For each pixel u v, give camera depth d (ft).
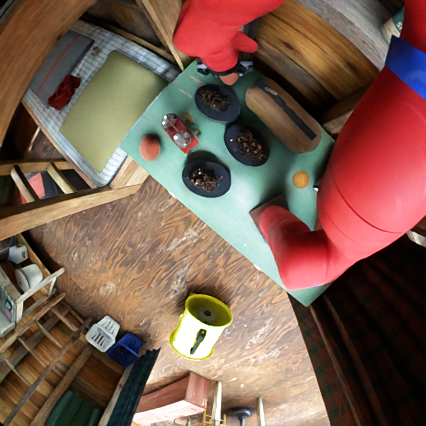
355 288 1.849
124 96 2.921
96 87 2.901
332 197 0.451
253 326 5.531
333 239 0.533
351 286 1.945
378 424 0.509
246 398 6.496
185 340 4.339
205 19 0.471
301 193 1.938
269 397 6.436
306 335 2.055
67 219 5.268
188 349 4.339
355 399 0.843
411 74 0.175
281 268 1.002
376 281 1.640
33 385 2.325
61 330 5.030
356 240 0.442
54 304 5.167
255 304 5.362
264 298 5.306
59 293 5.952
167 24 1.313
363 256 0.534
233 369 6.026
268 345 5.678
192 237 5.081
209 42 0.638
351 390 0.949
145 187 4.910
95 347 5.469
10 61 0.463
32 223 1.767
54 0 0.366
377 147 0.288
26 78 0.674
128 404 3.393
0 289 3.145
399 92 0.220
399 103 0.227
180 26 0.560
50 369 3.190
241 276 5.208
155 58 2.757
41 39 0.542
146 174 4.624
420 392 0.447
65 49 2.631
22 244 4.897
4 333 2.825
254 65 2.552
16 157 4.738
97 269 5.515
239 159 1.806
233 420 7.165
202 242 5.089
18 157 4.837
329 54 1.297
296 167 1.892
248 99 1.516
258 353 5.778
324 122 1.729
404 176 0.258
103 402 3.878
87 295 5.789
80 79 2.815
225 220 2.043
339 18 0.537
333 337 1.649
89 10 2.249
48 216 2.039
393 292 1.339
